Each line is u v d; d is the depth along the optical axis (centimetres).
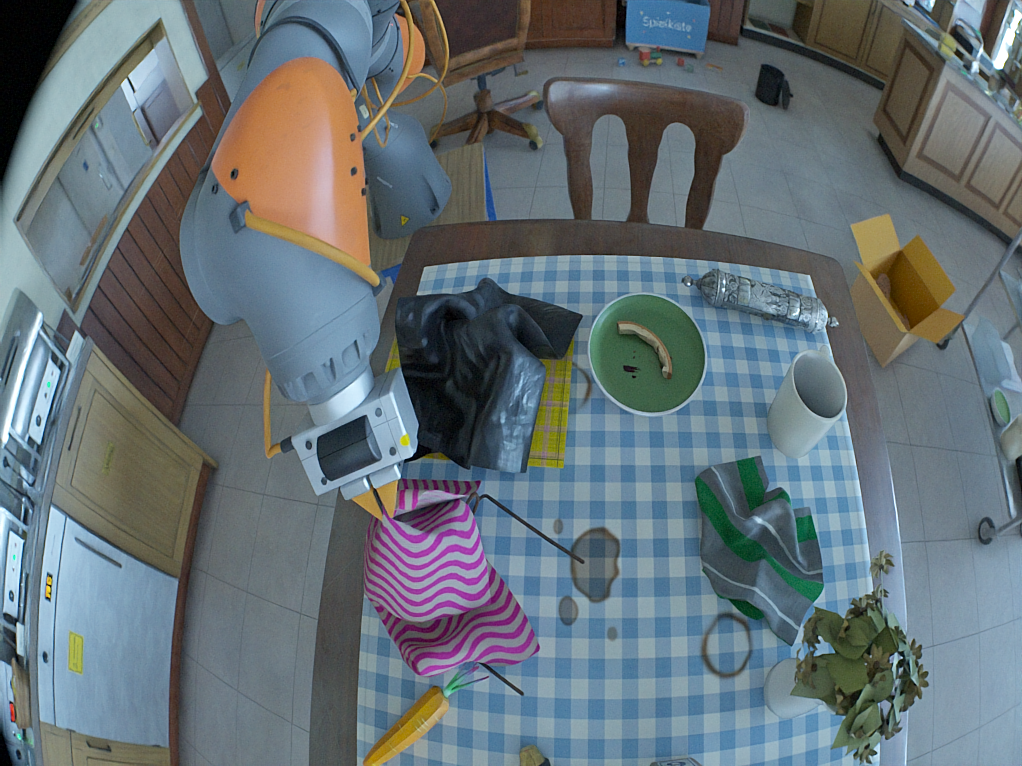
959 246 184.0
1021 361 154.4
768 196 179.6
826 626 27.3
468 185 97.7
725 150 78.1
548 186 178.3
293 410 139.8
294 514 125.2
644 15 216.1
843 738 23.6
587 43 239.9
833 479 49.7
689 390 52.5
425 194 89.5
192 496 114.0
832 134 211.8
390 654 42.5
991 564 115.8
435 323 51.5
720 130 75.7
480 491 49.3
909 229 182.1
